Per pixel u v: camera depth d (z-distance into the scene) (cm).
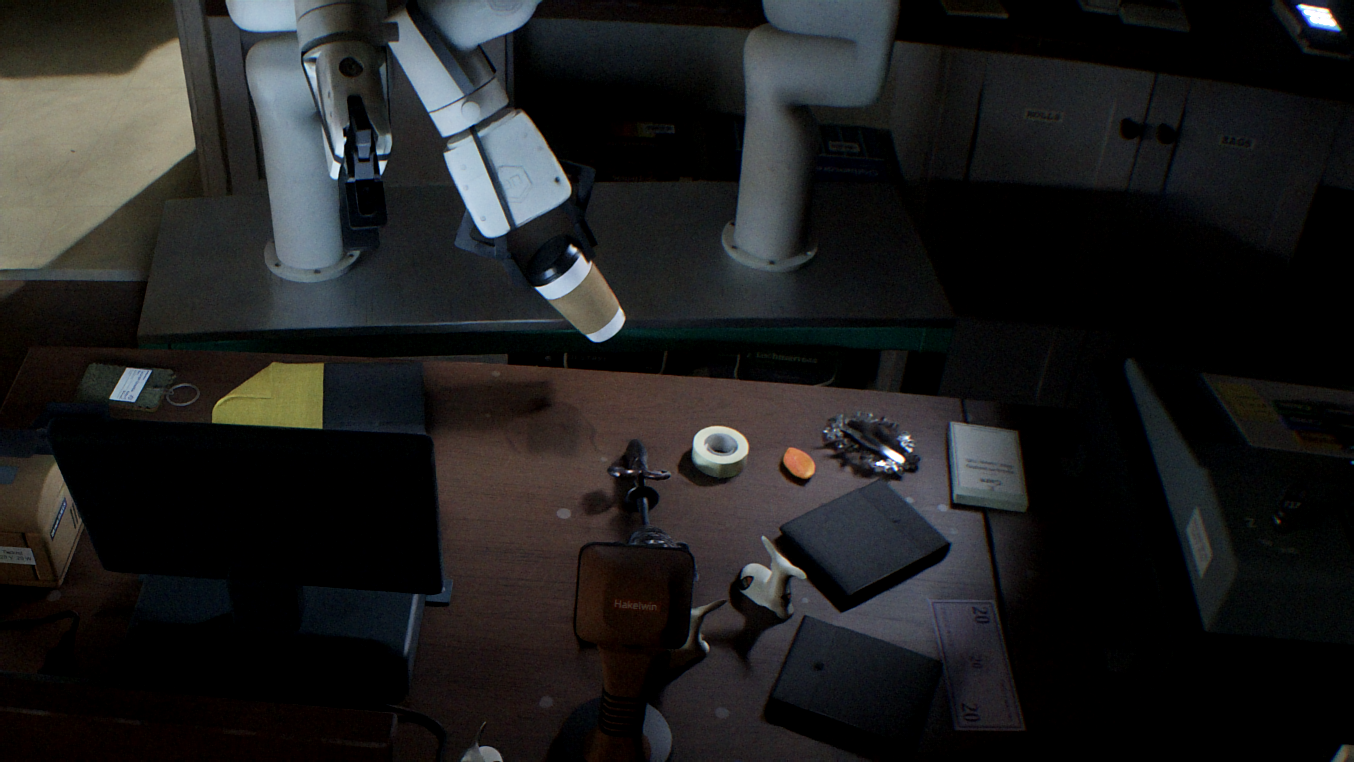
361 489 113.0
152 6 435.9
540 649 130.6
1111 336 239.8
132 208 356.2
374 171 122.0
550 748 123.3
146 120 385.9
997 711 119.3
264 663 129.3
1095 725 116.9
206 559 126.4
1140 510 119.6
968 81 212.5
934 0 212.4
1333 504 106.4
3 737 119.9
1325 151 200.4
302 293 185.0
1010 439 139.6
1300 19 197.3
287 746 112.6
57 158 377.8
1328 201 237.9
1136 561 119.4
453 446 149.5
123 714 115.1
